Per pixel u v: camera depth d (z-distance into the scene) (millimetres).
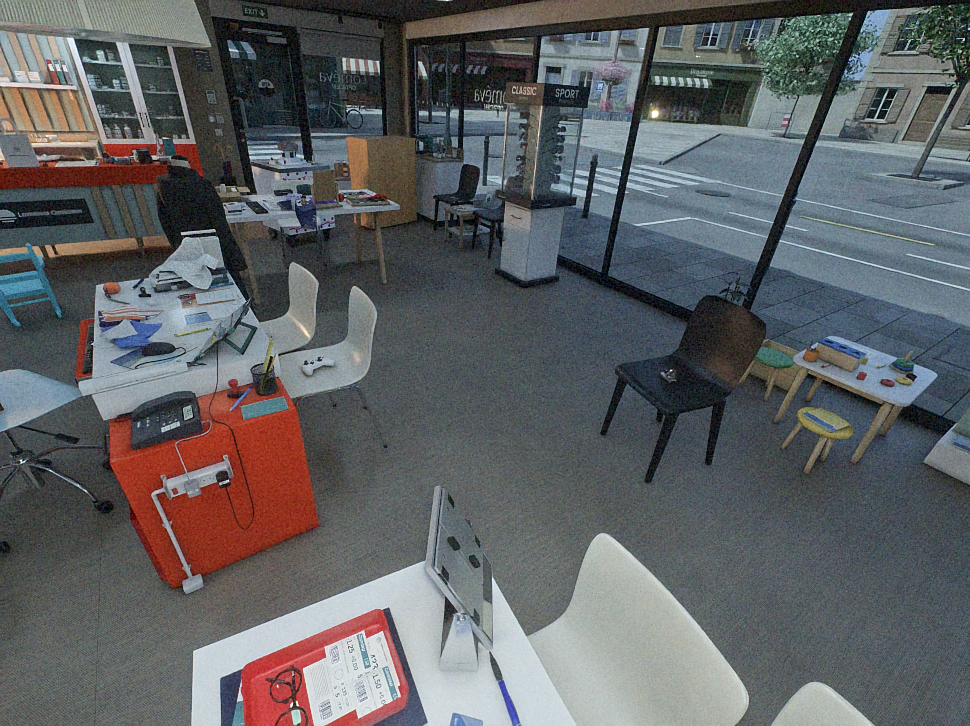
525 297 4398
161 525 1561
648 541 2025
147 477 1458
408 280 4605
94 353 1701
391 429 2585
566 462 2434
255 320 2009
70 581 1715
